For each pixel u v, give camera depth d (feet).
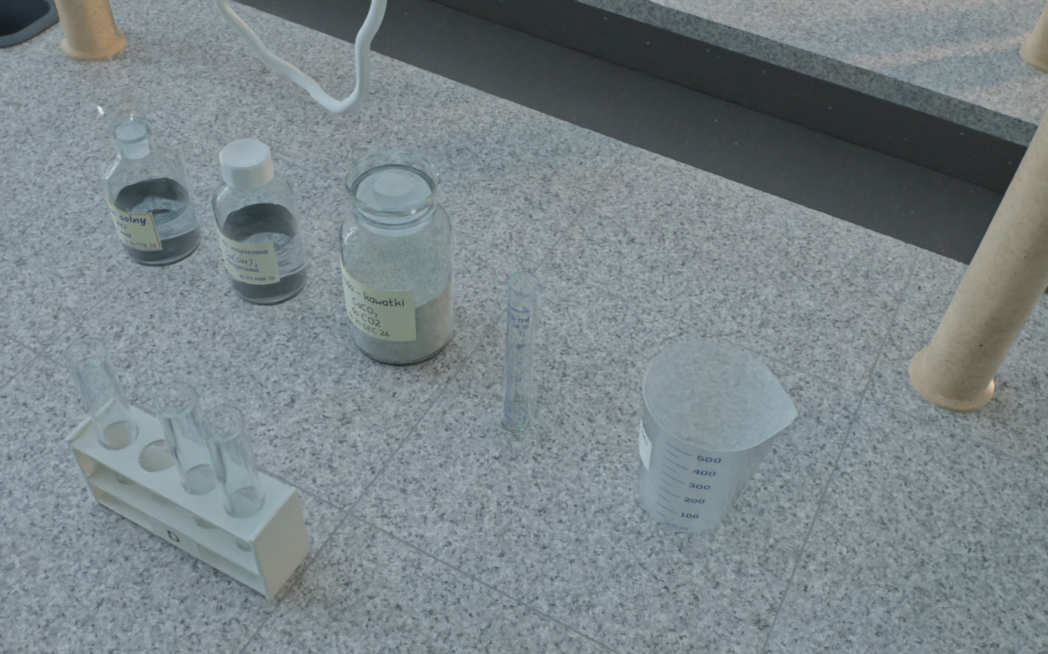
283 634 2.199
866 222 3.717
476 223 3.121
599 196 3.237
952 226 3.726
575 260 3.033
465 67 4.257
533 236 3.095
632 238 3.111
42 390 2.607
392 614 2.243
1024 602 2.337
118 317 2.788
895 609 2.312
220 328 2.780
